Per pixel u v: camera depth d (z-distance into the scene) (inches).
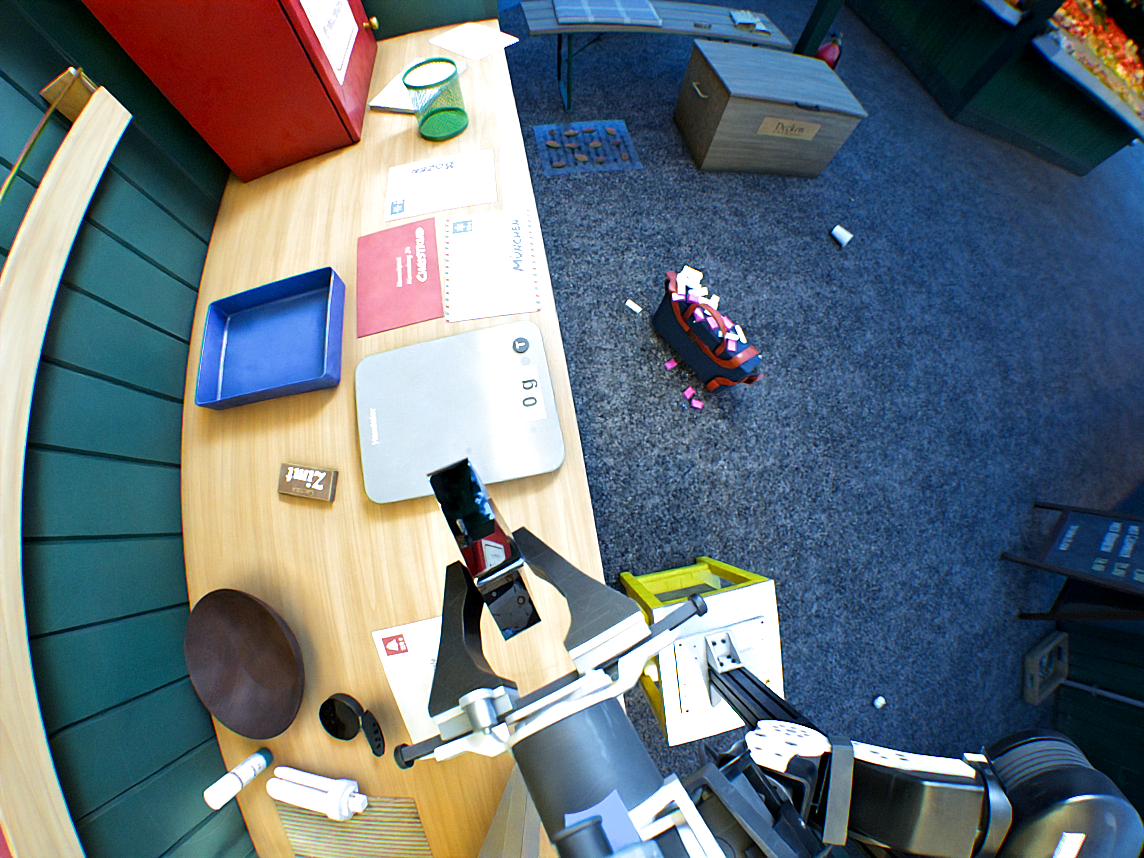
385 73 20.29
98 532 9.89
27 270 6.06
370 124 19.09
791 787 6.48
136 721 8.98
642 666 6.14
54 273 7.07
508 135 18.65
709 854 3.59
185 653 11.54
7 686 4.12
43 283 6.70
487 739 5.74
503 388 15.08
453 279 16.72
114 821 6.13
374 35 20.79
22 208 6.37
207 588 13.98
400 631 13.92
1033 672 41.18
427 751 5.72
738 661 27.49
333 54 14.19
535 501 14.99
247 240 17.49
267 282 16.89
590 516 14.91
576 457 15.32
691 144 61.28
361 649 13.77
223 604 12.91
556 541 14.72
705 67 47.66
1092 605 31.87
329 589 14.21
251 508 14.75
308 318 16.28
